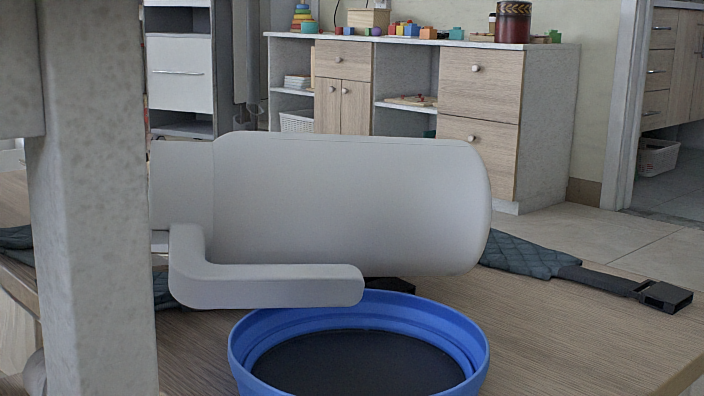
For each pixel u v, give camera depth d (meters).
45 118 0.304
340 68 3.085
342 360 0.512
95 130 0.313
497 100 2.517
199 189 0.549
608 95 2.627
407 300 0.564
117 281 0.334
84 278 0.322
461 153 0.614
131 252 0.337
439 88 2.701
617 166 2.633
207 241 0.559
